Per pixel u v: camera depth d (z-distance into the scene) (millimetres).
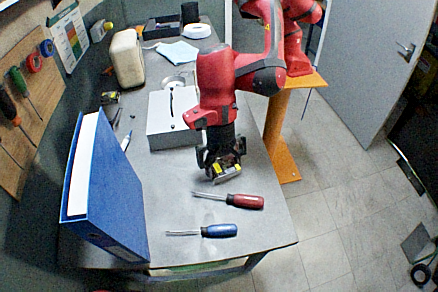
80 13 742
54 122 581
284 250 1233
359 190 1467
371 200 1399
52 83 558
